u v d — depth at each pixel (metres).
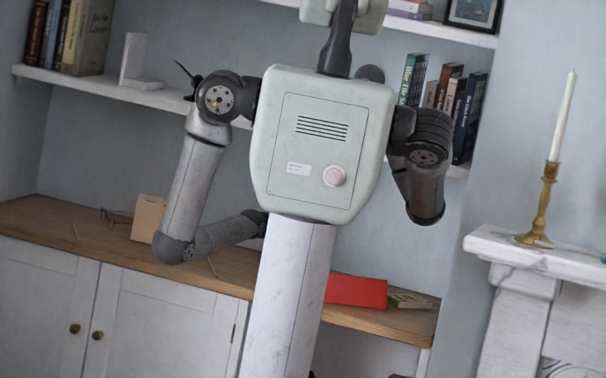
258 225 3.446
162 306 3.566
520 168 3.257
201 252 3.233
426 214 3.354
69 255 3.617
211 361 3.538
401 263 3.780
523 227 3.271
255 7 3.813
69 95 4.001
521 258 3.073
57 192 4.048
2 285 3.690
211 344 3.532
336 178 2.995
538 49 3.213
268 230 3.072
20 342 3.695
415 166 3.127
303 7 3.065
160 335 3.577
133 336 3.599
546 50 3.208
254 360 3.089
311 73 3.044
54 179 4.046
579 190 3.224
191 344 3.556
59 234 3.639
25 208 3.849
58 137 4.027
